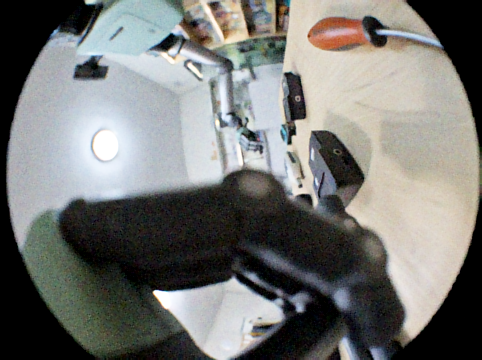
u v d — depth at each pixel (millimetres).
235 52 1519
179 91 2473
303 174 298
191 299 1823
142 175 1608
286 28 920
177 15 178
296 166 310
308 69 132
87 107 680
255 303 2702
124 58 909
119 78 1041
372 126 60
